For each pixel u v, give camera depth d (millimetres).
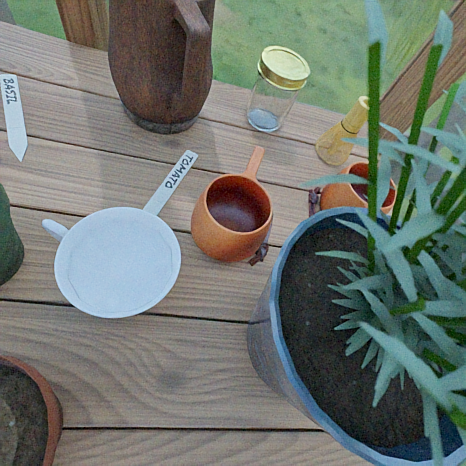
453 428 180
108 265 289
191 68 285
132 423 251
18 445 164
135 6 269
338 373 186
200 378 280
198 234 310
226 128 444
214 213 358
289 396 186
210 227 288
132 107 365
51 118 372
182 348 288
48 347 261
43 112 373
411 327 136
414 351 132
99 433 243
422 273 117
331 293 211
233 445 262
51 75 404
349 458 282
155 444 249
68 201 327
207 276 329
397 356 72
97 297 264
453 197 77
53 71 408
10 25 426
